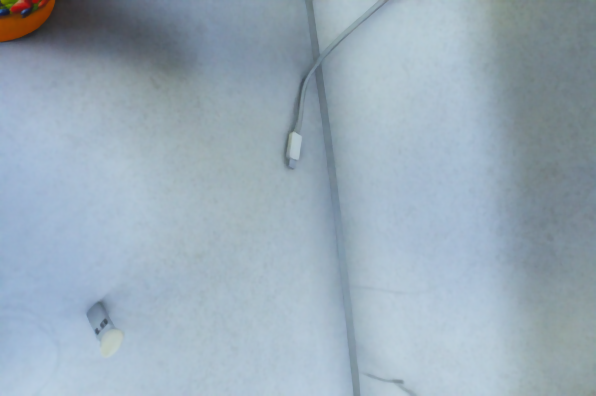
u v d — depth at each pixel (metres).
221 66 0.185
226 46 0.189
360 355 0.255
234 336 0.172
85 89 0.124
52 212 0.111
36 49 0.109
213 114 0.178
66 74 0.118
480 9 0.164
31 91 0.108
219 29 0.186
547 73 0.143
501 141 0.165
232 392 0.165
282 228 0.212
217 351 0.162
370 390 0.248
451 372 0.194
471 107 0.175
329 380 0.233
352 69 0.238
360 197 0.243
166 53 0.157
